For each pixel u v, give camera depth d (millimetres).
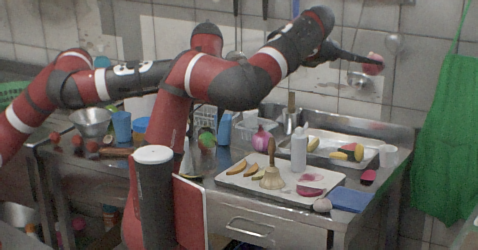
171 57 2832
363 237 2781
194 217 1462
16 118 2171
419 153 2459
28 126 2191
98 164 2425
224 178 2268
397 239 2709
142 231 1535
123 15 2851
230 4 2594
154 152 1451
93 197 2529
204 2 2643
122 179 2416
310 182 2237
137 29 2849
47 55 3154
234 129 2671
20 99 2155
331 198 2150
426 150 2451
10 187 2721
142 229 1531
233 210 2239
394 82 2426
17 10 3118
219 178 2269
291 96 2560
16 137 2213
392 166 2374
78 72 1938
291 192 2178
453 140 2374
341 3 2389
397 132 2487
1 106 2647
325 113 2590
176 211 1503
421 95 2401
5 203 3374
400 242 2709
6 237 2378
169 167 1452
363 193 2191
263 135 2429
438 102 2339
